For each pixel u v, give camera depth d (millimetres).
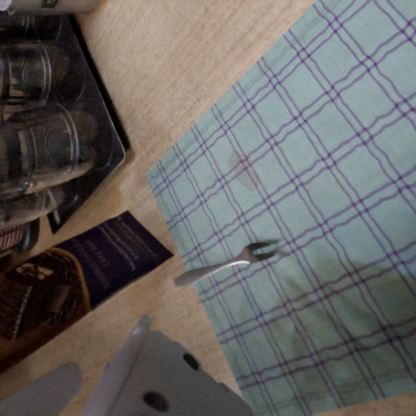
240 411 102
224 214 302
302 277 257
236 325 292
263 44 281
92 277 292
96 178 414
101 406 78
